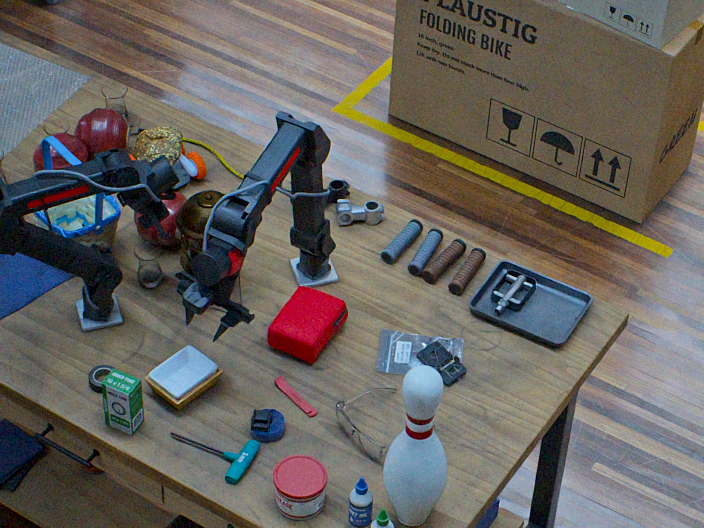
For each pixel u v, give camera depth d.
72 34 5.507
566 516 4.338
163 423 3.259
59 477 3.928
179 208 3.534
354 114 5.367
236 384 3.353
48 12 5.581
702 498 4.433
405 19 5.110
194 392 3.277
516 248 5.017
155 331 3.426
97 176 3.166
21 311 3.419
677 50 4.743
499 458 3.302
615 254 5.050
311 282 3.561
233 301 3.511
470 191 5.172
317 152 3.261
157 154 3.690
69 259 3.266
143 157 3.691
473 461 3.289
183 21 5.619
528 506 4.346
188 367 3.334
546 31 4.882
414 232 3.684
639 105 4.885
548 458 3.871
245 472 3.201
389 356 3.447
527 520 4.314
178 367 3.328
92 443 3.238
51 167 3.516
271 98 5.378
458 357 3.436
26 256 3.530
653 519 4.365
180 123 3.893
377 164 5.210
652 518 4.367
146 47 5.497
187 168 3.722
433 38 5.103
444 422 3.350
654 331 4.844
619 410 4.616
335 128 5.308
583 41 4.840
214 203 3.387
